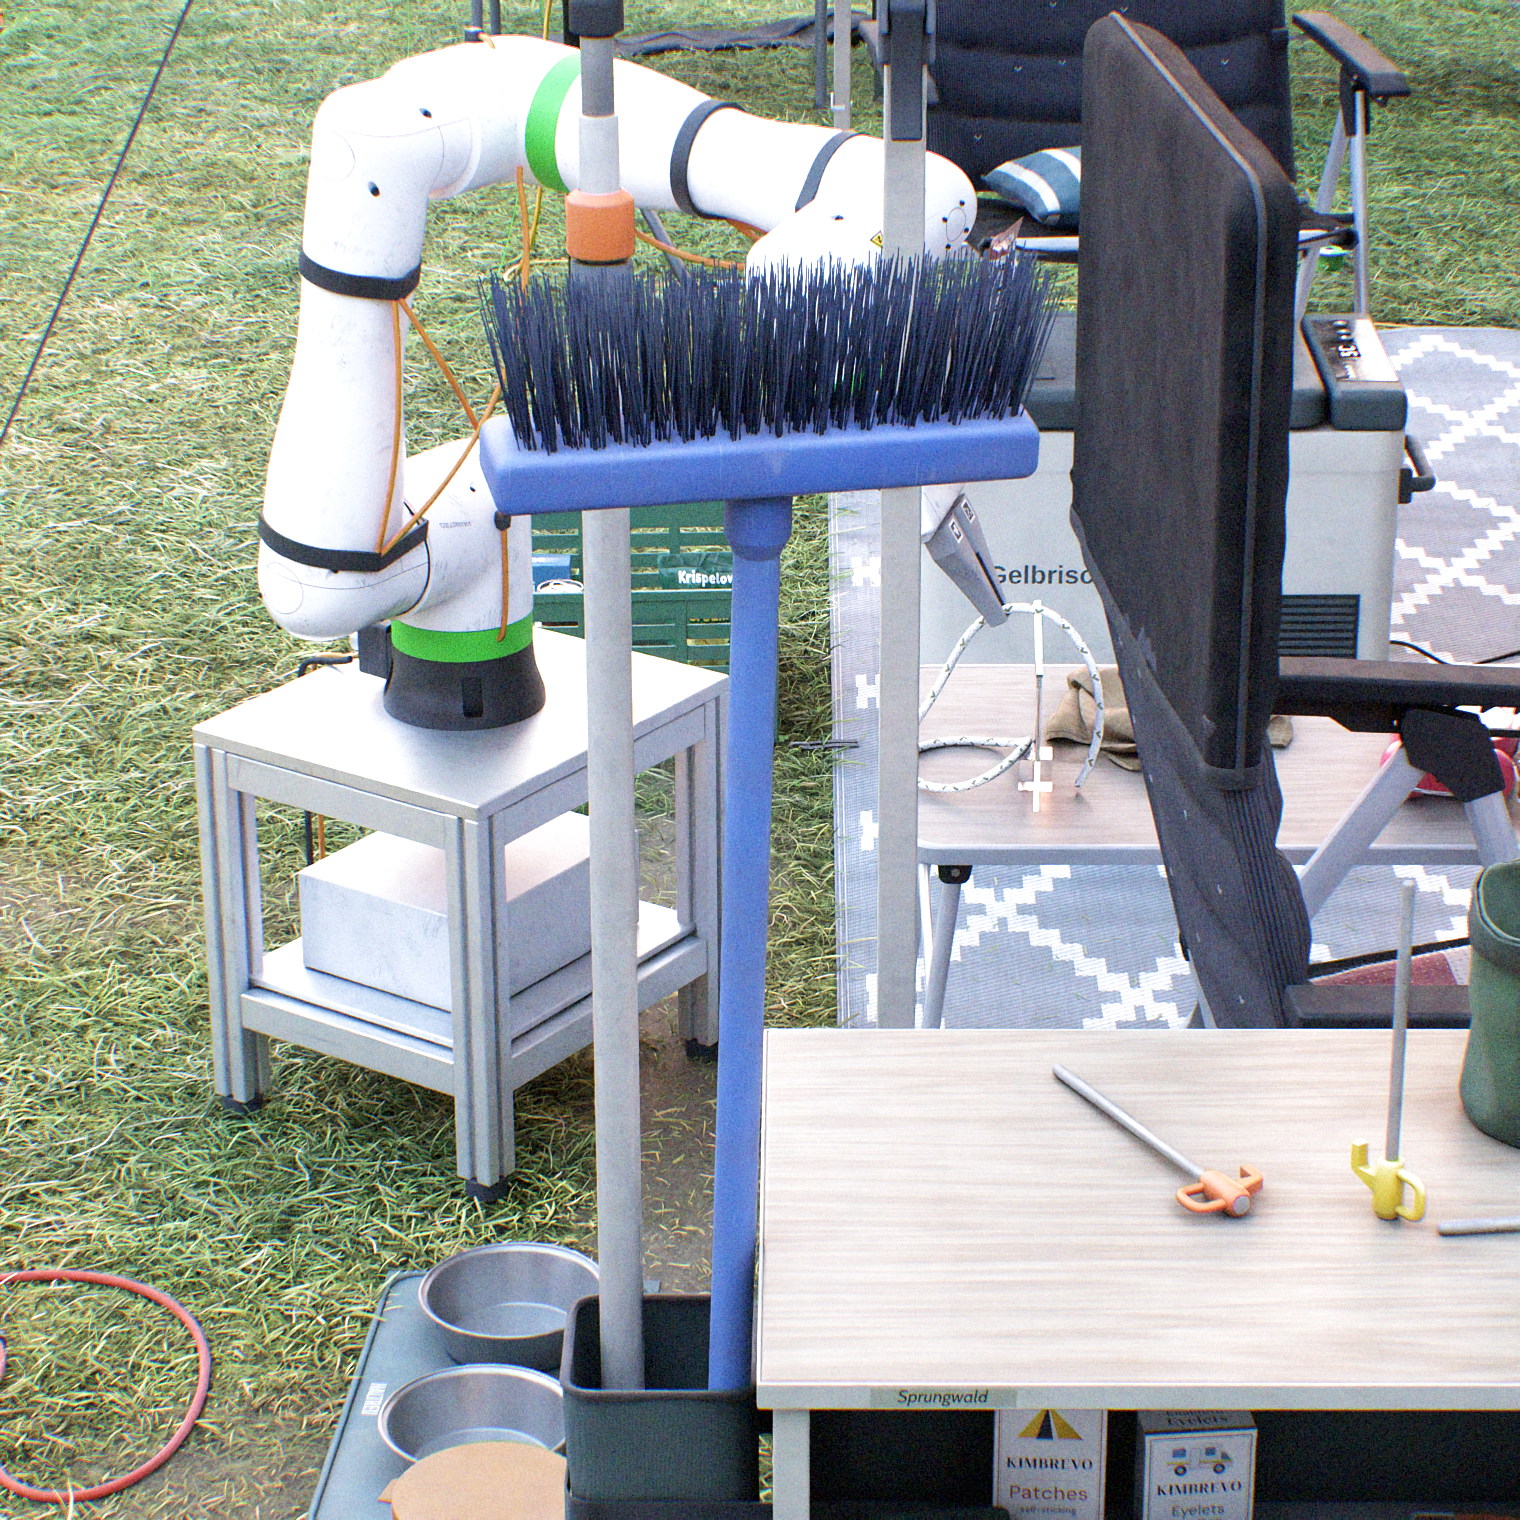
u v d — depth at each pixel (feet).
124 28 28.149
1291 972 8.568
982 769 11.228
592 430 6.244
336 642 16.850
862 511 18.385
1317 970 10.379
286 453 11.589
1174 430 8.713
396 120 11.108
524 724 12.396
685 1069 13.109
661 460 6.268
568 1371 7.362
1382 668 10.371
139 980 13.788
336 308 11.336
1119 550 9.352
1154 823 10.290
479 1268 11.691
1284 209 7.987
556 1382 11.006
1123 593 9.314
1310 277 18.286
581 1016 12.509
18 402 7.911
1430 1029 7.943
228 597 17.374
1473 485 18.727
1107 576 9.488
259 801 15.228
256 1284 11.869
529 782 11.989
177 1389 11.310
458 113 11.289
